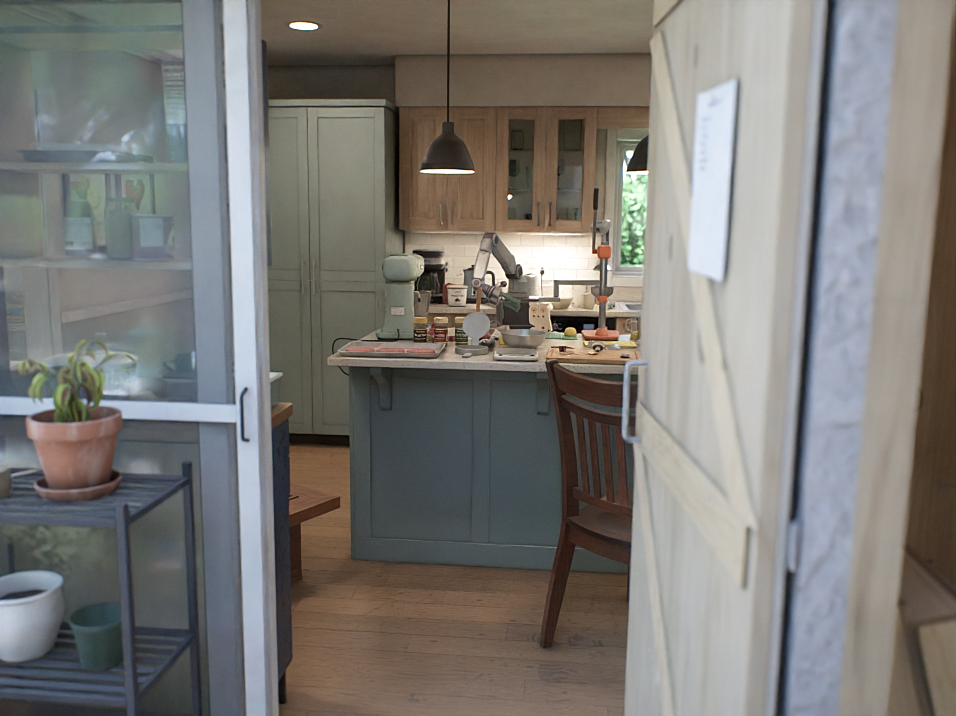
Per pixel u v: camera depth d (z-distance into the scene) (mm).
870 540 1062
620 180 5834
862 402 1037
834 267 1017
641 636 1790
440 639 3025
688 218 1409
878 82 980
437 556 3678
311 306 5392
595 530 2806
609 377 3487
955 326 1787
